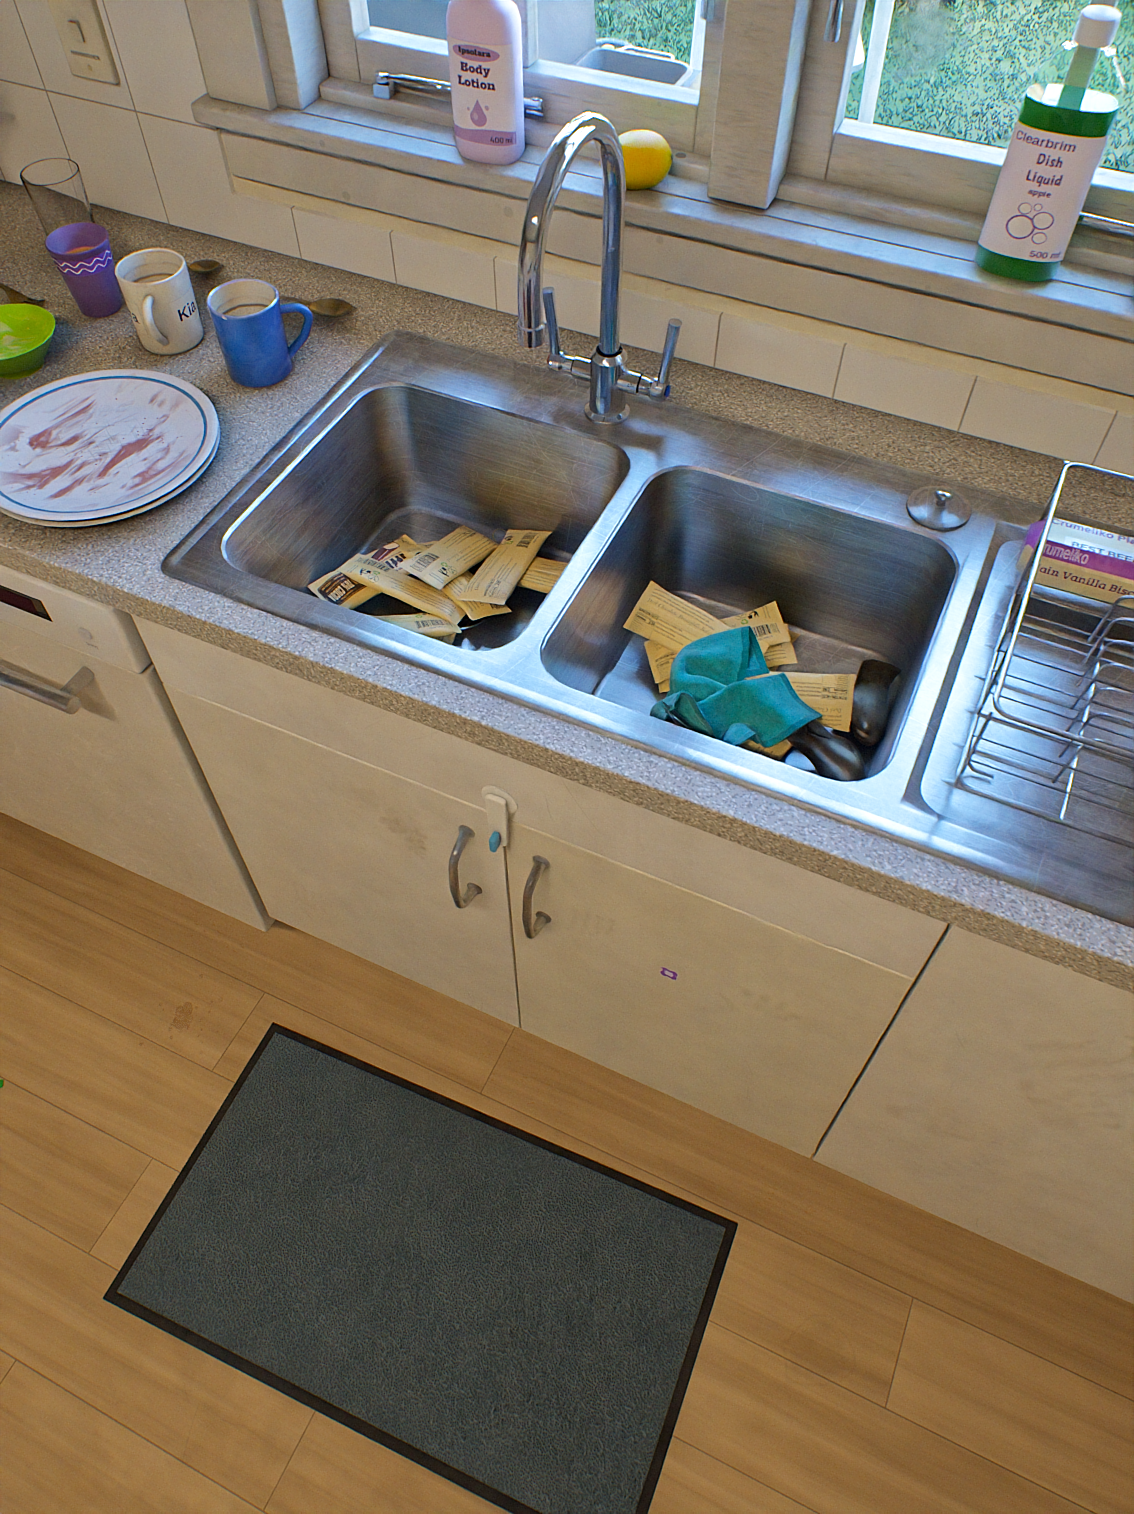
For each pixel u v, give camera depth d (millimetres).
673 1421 1456
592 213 1224
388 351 1360
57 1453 1439
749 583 1308
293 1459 1435
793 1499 1407
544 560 1357
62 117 1490
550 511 1364
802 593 1284
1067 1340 1515
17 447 1221
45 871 1970
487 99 1192
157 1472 1427
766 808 952
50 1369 1498
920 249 1137
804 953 1106
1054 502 1013
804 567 1257
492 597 1292
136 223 1553
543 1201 1620
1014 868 912
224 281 1461
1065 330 1120
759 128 1117
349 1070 1740
